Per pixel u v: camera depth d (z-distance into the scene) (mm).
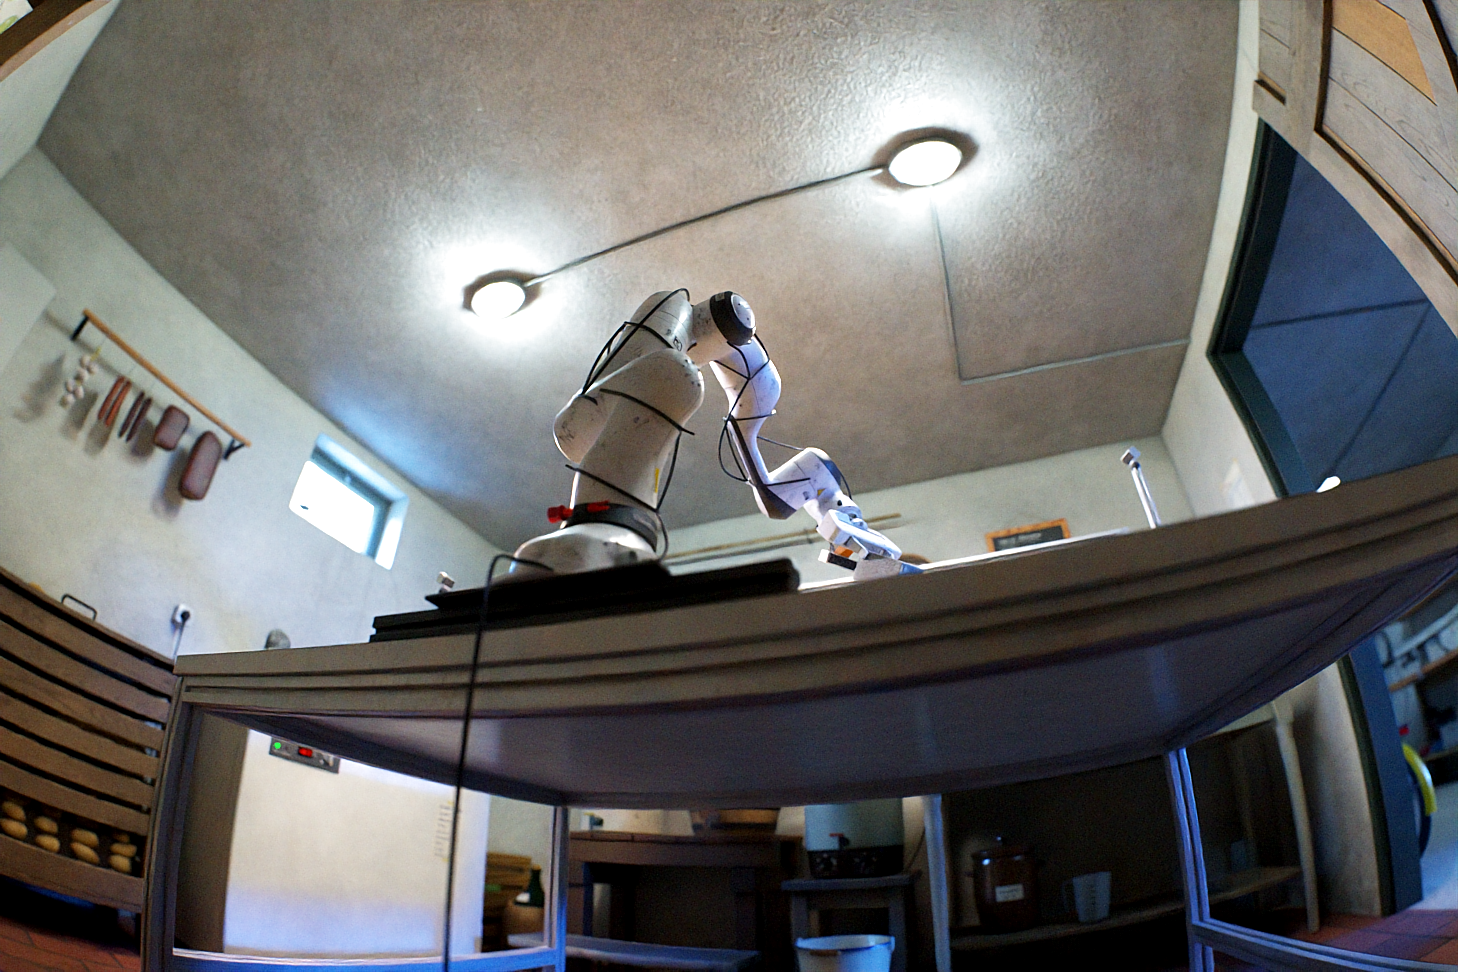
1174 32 1134
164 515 1627
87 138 1091
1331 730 1352
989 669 453
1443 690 2667
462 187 1591
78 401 1316
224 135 1276
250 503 2005
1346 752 1256
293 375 2192
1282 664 727
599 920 2385
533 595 618
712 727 828
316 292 1851
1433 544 333
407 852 1672
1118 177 1553
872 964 1419
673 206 1706
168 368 1687
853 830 1880
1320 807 1374
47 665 911
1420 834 1091
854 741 956
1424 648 2595
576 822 2667
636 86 1381
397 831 1664
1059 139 1473
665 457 842
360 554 2524
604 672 544
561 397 2412
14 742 753
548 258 1841
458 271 1853
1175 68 1223
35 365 1145
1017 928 1576
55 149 1059
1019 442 2705
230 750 1280
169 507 1652
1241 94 1208
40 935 562
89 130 1071
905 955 1595
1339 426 2531
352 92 1276
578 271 1894
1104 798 2005
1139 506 2520
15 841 600
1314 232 1583
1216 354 1927
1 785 687
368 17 1108
